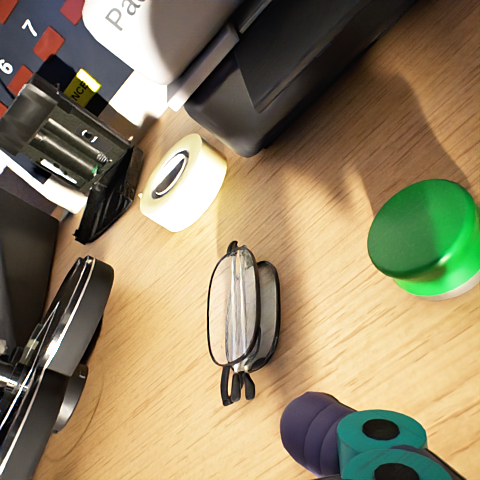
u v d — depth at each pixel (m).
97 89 0.404
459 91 0.165
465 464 0.107
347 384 0.140
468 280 0.124
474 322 0.121
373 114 0.195
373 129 0.190
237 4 0.196
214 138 0.305
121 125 0.421
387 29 0.215
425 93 0.178
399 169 0.168
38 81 0.345
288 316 0.173
